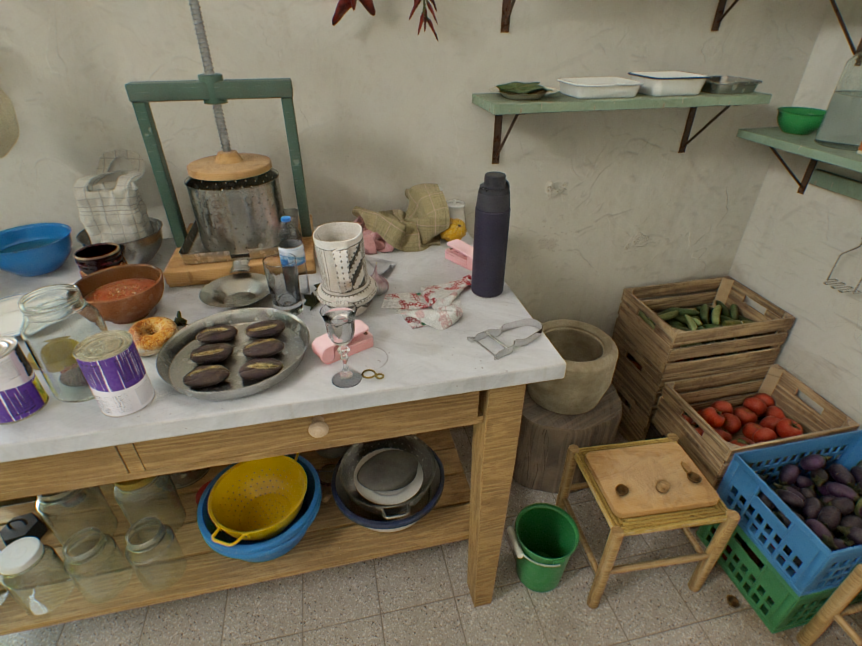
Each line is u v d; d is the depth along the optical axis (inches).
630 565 49.25
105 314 34.88
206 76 38.32
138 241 43.33
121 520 51.28
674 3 50.82
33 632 50.03
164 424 28.45
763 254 66.70
